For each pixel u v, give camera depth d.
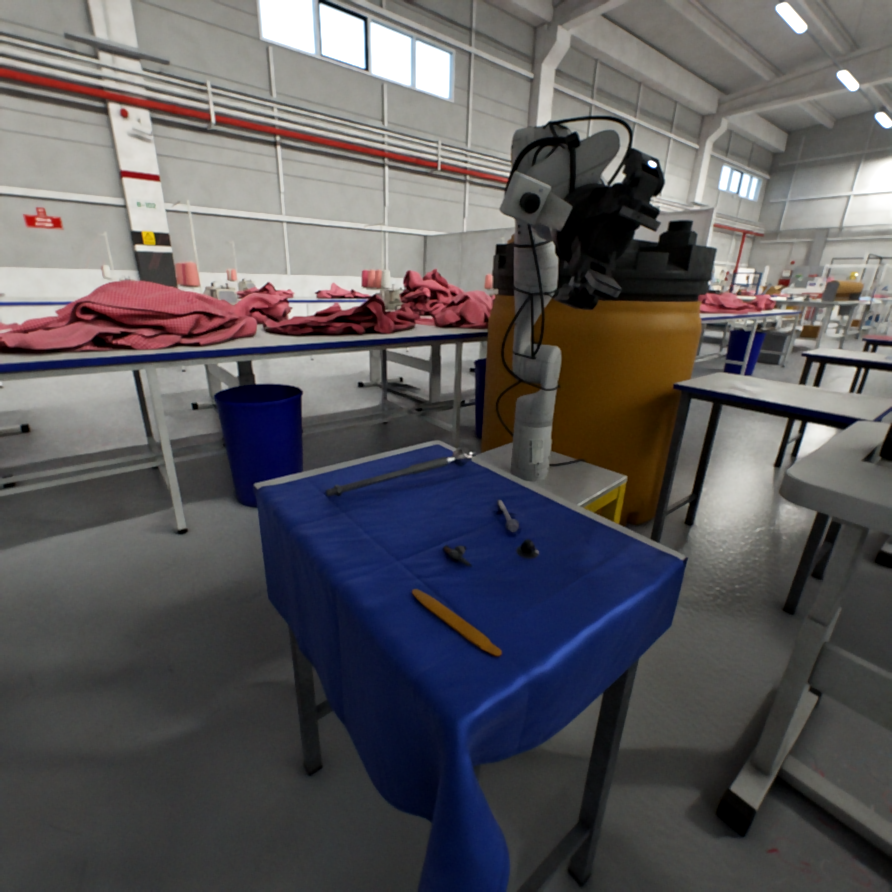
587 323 1.715
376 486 0.763
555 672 0.423
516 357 1.026
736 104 15.184
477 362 3.094
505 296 1.963
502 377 2.021
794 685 0.884
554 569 0.554
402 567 0.550
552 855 0.722
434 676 0.397
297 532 0.618
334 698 0.591
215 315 1.933
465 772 0.351
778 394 1.504
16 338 1.519
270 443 1.992
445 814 0.354
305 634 0.667
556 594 0.510
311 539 0.599
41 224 6.465
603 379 1.762
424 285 3.489
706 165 16.361
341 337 2.175
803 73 13.677
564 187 0.449
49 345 1.559
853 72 12.892
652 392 1.800
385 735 0.462
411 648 0.427
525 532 0.634
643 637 0.546
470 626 0.454
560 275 1.702
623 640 0.507
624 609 0.497
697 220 5.860
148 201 6.898
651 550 0.599
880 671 0.791
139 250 7.002
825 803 0.925
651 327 1.703
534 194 0.405
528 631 0.455
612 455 1.867
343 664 0.544
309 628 0.645
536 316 0.979
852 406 1.374
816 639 0.839
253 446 1.974
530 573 0.545
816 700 1.138
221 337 1.891
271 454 2.013
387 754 0.470
